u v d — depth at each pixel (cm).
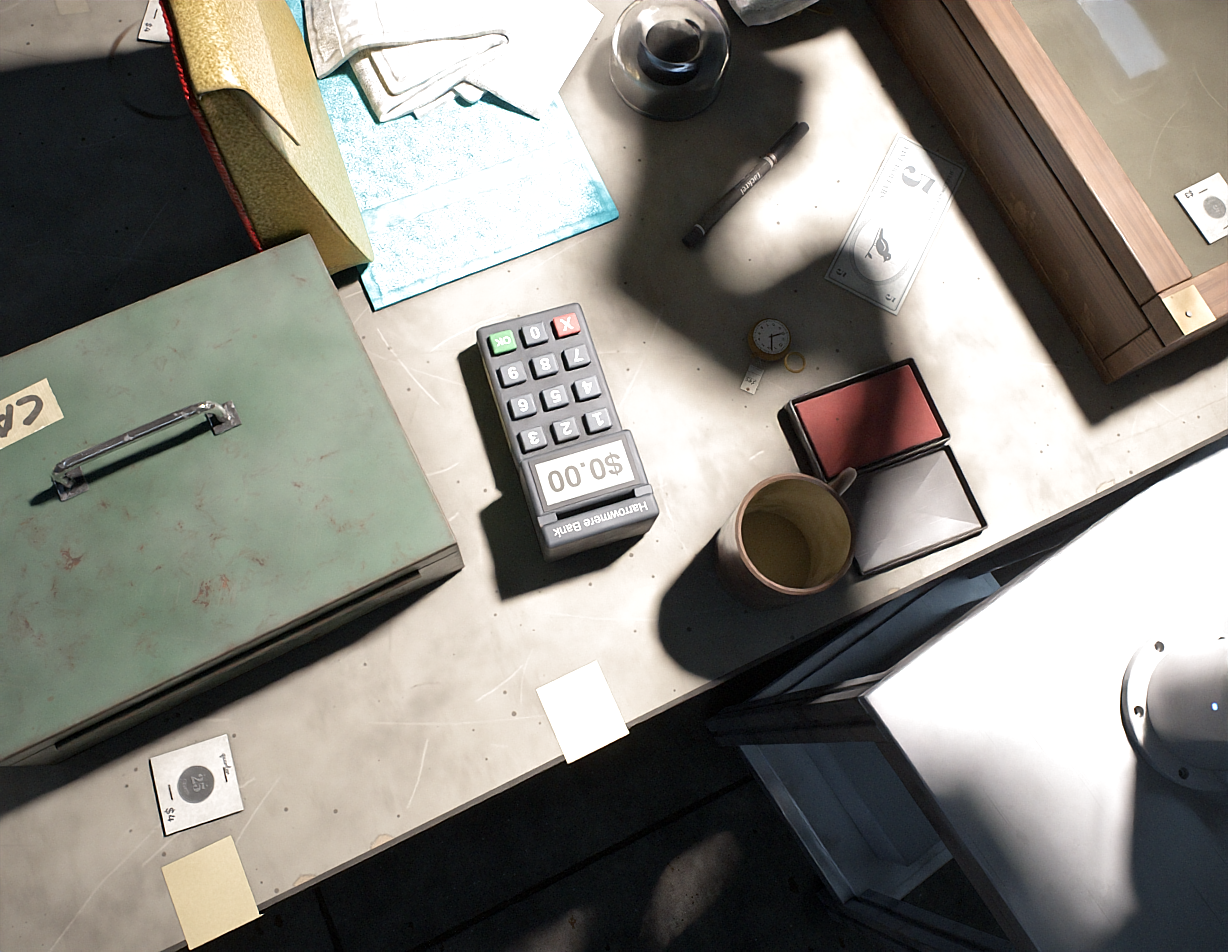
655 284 78.9
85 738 60.2
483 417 74.7
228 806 65.7
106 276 75.1
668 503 74.1
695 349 77.7
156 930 63.7
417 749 68.0
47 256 75.1
